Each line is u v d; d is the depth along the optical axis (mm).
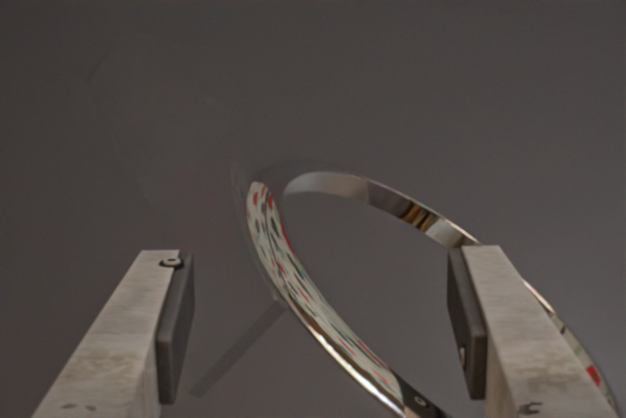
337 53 385
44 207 368
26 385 340
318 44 387
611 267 339
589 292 336
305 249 352
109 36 398
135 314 166
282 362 336
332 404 328
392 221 354
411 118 370
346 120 372
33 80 392
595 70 372
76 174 373
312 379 332
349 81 379
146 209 364
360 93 377
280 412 329
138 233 360
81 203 367
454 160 362
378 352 334
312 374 333
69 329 347
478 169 359
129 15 401
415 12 390
